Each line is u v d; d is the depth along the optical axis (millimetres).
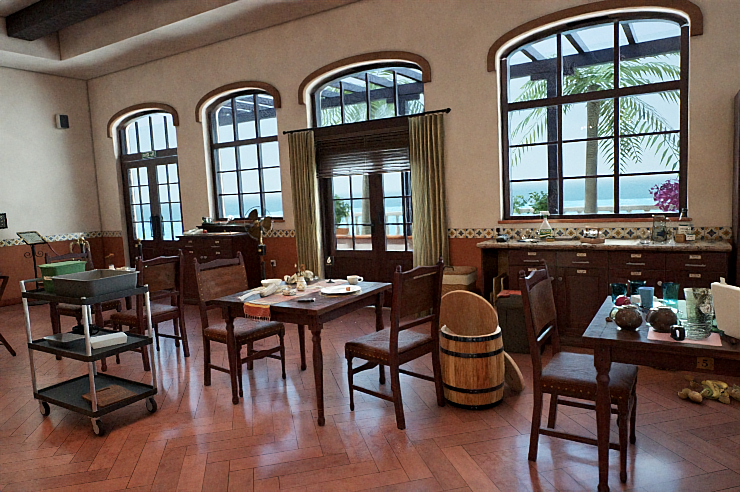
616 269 4152
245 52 6677
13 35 6841
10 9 6585
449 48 5211
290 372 4112
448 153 5340
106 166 8593
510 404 3300
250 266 6774
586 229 4407
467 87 5156
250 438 3007
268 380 3955
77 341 3353
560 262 4378
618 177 4637
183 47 7083
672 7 4137
